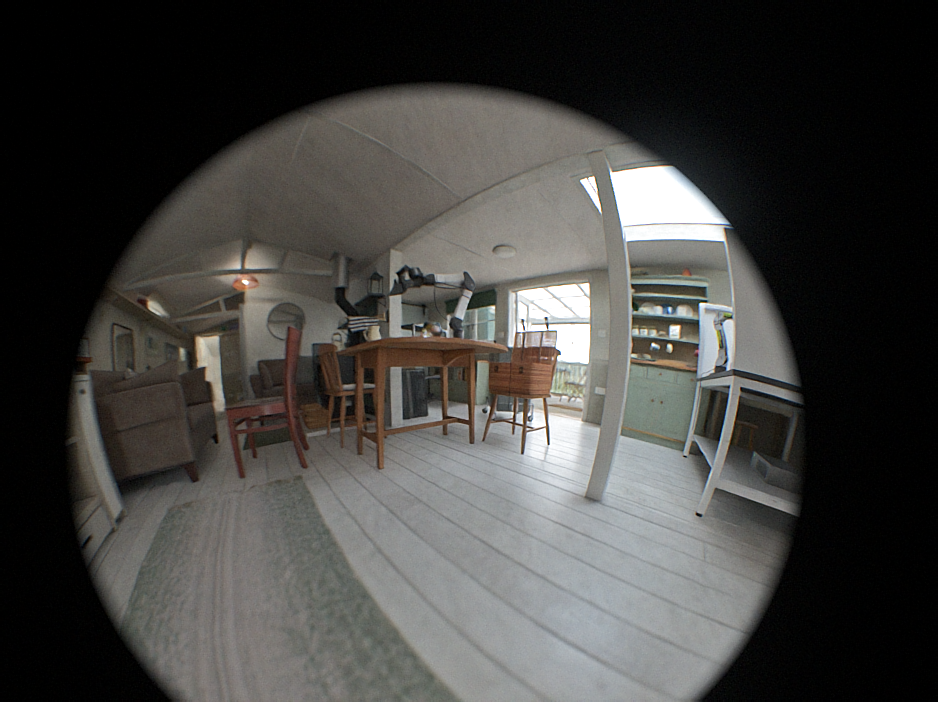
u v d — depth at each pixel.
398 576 0.664
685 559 0.560
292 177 0.875
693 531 0.686
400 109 0.443
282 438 2.056
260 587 0.539
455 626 0.500
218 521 0.798
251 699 0.235
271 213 1.230
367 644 0.434
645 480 1.206
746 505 0.729
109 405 0.603
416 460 1.582
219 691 0.220
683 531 0.704
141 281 0.935
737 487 0.596
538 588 0.598
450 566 0.709
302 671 0.337
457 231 1.844
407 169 0.902
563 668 0.353
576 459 1.584
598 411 2.717
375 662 0.392
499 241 1.985
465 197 1.111
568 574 0.633
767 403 0.829
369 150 0.733
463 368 4.021
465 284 1.233
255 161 0.626
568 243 1.765
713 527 0.666
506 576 0.656
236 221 1.183
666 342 1.821
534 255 2.197
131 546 0.490
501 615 0.524
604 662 0.338
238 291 2.751
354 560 0.718
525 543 0.799
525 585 0.615
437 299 4.417
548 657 0.389
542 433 2.262
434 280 1.209
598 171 0.525
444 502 1.087
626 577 0.570
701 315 1.156
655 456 1.610
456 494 1.157
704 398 1.439
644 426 2.006
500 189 0.967
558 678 0.333
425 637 0.469
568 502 1.047
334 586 0.598
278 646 0.381
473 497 1.127
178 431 0.991
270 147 0.551
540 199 1.171
